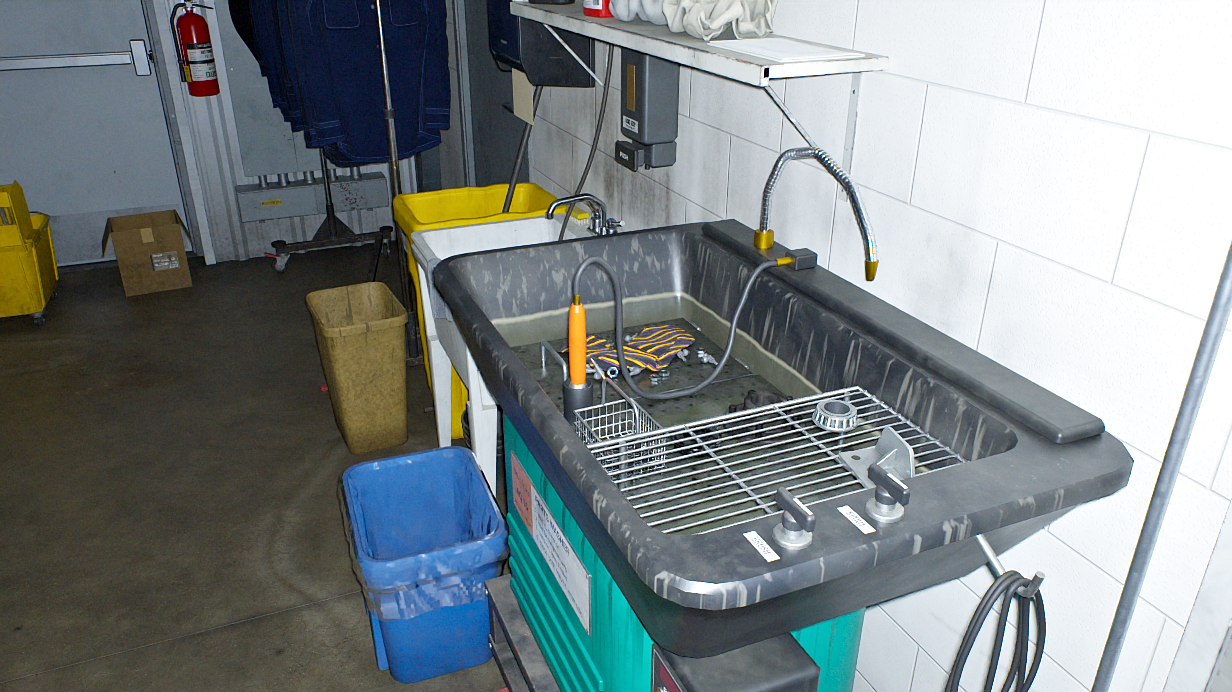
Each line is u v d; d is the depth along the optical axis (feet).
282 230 16.192
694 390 5.268
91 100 14.821
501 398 5.296
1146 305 3.863
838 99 5.532
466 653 7.209
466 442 9.463
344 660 7.411
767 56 4.978
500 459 9.298
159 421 10.919
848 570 3.116
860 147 5.418
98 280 15.150
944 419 4.160
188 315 13.822
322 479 9.795
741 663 3.809
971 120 4.585
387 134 10.222
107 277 15.276
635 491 4.401
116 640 7.615
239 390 11.634
